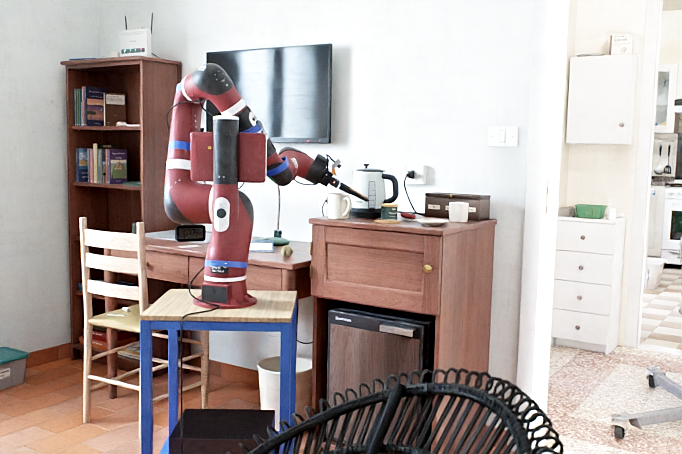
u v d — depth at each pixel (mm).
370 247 2567
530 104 2709
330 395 2738
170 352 2587
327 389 2746
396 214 2663
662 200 7532
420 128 2978
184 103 2483
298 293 2764
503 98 2775
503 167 2797
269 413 2534
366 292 2586
